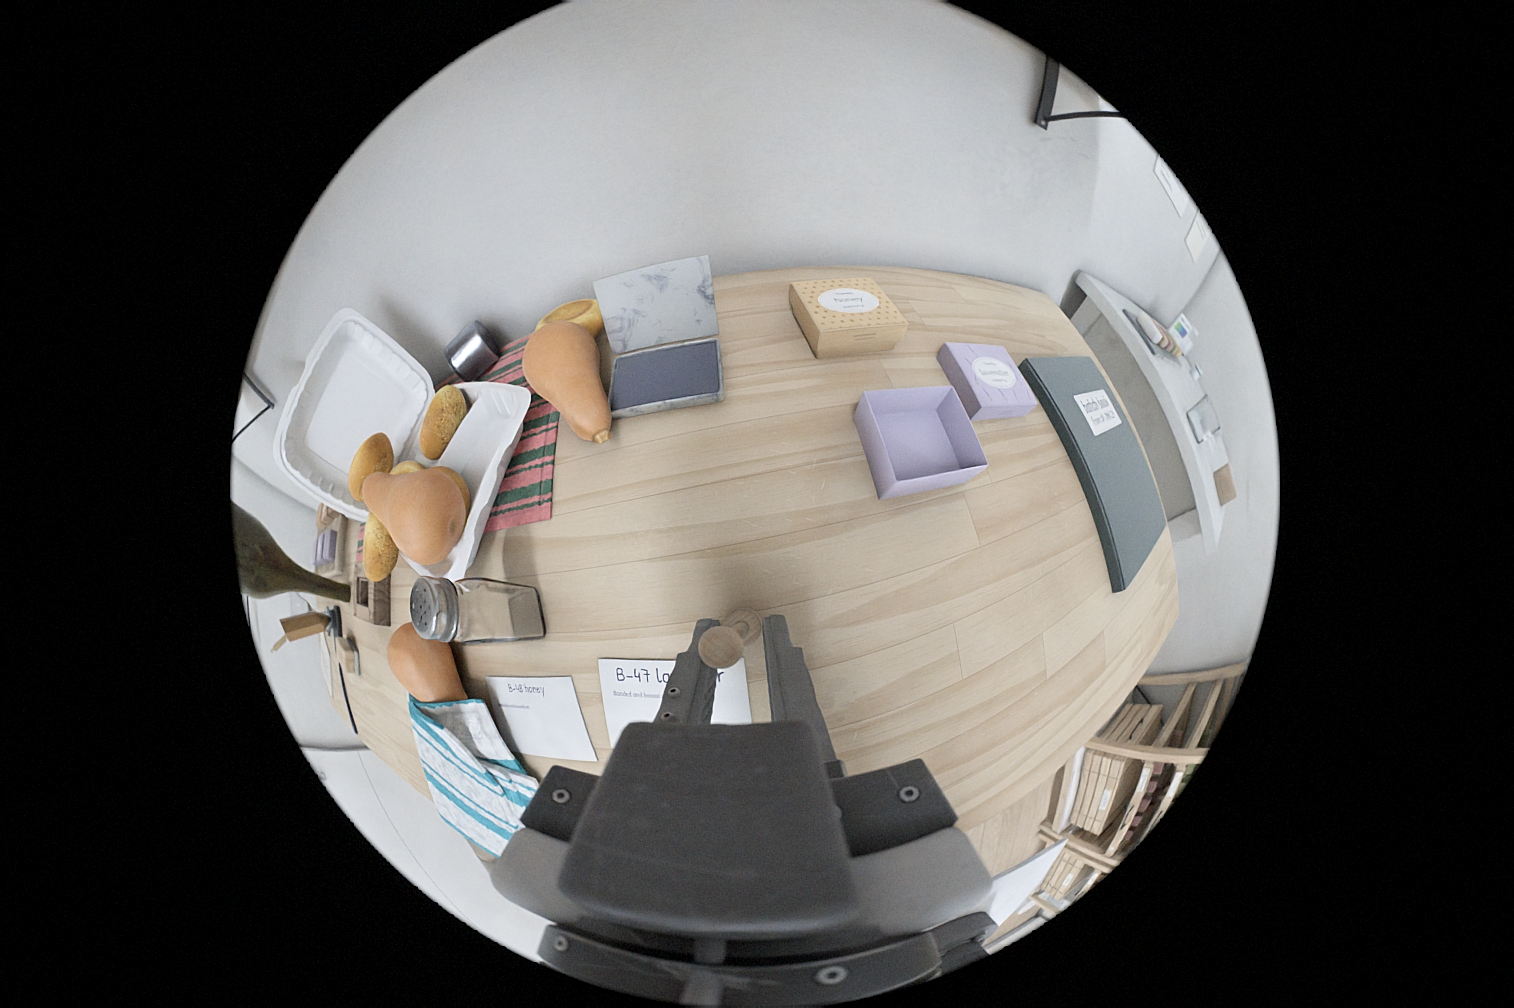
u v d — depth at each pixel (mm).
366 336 115
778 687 91
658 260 270
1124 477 177
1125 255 164
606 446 222
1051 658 147
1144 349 179
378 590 158
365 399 142
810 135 155
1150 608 136
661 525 200
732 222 245
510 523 200
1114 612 148
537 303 266
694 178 190
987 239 254
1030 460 206
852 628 173
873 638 170
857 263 310
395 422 188
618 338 229
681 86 94
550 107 71
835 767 52
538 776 130
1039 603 165
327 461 101
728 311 270
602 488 210
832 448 214
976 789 116
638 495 207
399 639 109
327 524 199
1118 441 192
